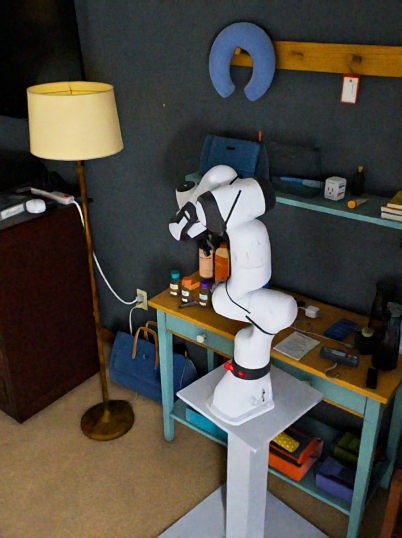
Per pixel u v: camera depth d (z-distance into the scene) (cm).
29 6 245.9
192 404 169.4
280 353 186.8
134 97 242.9
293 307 152.6
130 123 250.2
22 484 231.2
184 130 232.2
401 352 185.9
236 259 142.6
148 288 285.6
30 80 267.6
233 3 197.6
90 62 251.8
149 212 263.9
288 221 216.3
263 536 207.1
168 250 265.4
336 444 219.7
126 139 255.5
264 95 203.0
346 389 177.6
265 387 165.9
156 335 267.8
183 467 239.0
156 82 232.2
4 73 278.0
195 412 235.7
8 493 227.0
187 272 262.8
